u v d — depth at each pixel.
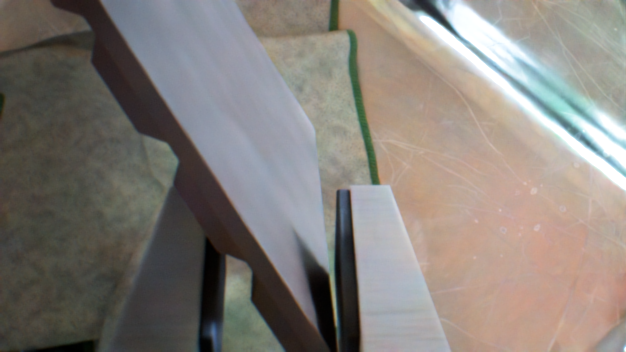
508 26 0.569
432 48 0.609
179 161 0.163
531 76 0.589
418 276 0.177
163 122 0.161
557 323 0.572
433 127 0.598
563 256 0.583
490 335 0.569
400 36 0.611
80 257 0.560
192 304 0.168
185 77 0.181
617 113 0.559
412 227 0.582
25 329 0.543
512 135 0.600
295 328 0.170
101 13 0.157
